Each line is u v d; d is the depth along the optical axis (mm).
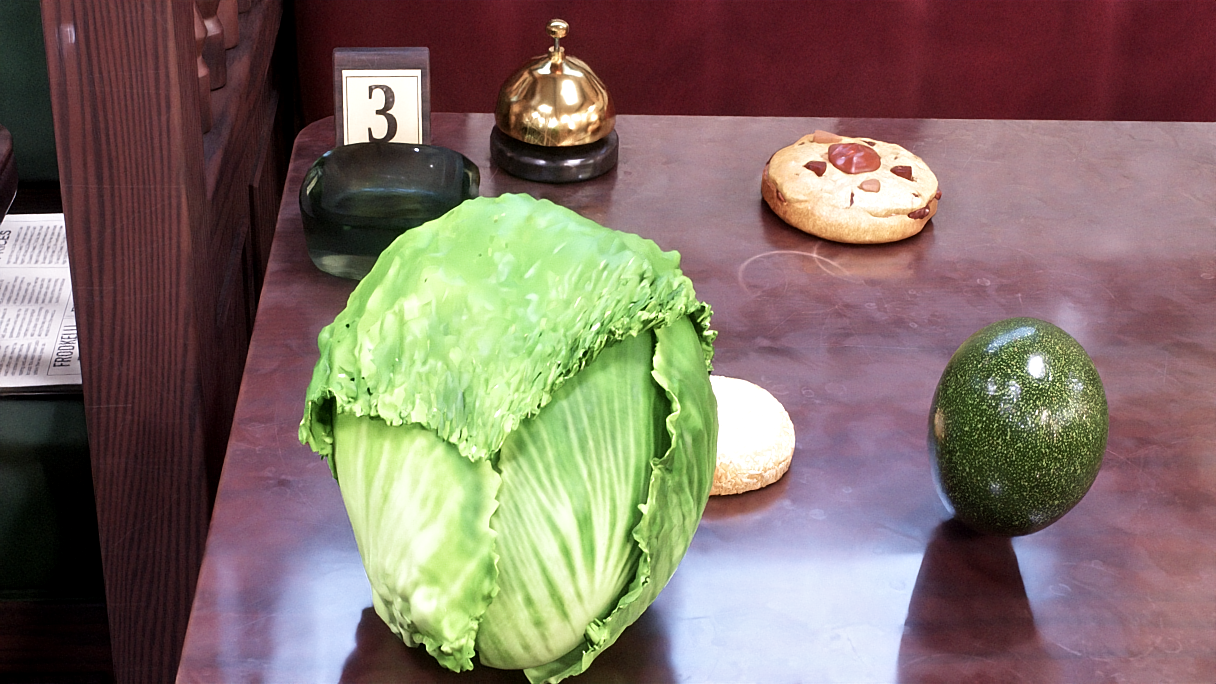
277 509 664
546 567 526
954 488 616
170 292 876
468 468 522
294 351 771
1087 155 1023
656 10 1406
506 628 532
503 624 531
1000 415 586
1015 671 602
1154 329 832
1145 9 1450
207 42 1112
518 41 1409
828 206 896
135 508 929
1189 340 824
